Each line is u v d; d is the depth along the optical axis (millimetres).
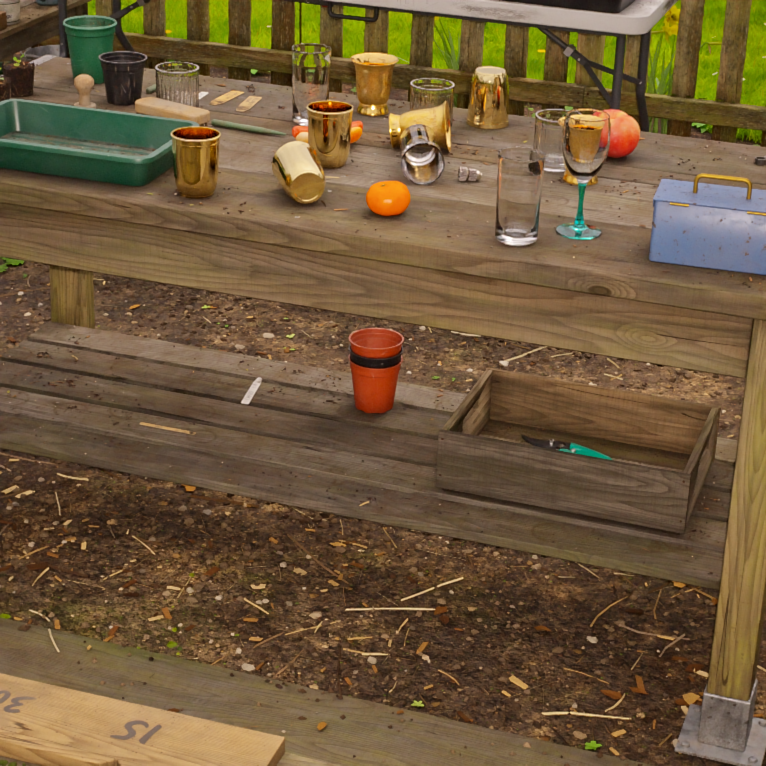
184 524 3633
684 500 3070
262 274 2961
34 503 3690
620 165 3218
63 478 3794
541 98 5838
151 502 3710
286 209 2937
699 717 3073
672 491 3071
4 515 3641
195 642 3245
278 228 2878
